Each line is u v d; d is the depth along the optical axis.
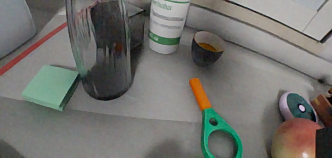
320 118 0.268
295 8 0.281
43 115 0.197
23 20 0.261
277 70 0.357
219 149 0.207
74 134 0.190
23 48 0.275
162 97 0.253
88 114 0.212
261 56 0.386
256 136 0.227
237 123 0.239
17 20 0.249
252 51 0.393
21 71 0.238
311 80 0.359
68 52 0.287
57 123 0.194
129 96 0.244
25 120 0.185
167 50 0.316
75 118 0.205
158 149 0.196
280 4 0.290
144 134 0.207
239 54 0.372
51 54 0.277
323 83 0.361
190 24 0.409
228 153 0.204
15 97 0.204
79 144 0.182
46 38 0.305
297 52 0.345
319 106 0.275
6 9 0.224
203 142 0.201
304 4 0.275
